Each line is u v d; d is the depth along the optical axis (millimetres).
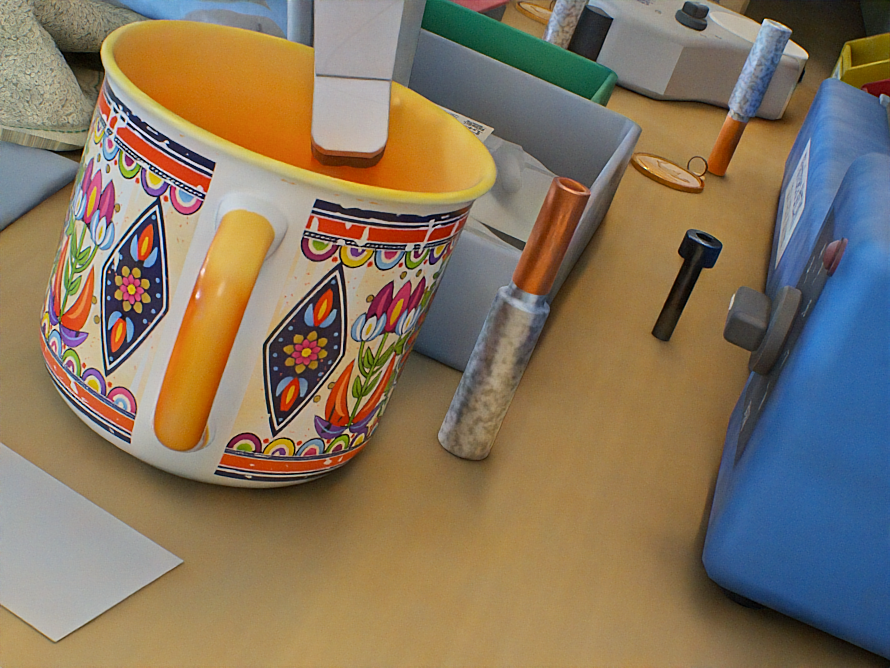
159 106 338
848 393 379
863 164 441
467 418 434
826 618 399
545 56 769
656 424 503
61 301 371
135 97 341
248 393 358
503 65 658
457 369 484
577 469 457
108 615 325
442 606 372
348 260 348
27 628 312
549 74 771
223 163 336
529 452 456
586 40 864
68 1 541
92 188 359
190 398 322
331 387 365
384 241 350
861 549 390
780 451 388
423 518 404
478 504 420
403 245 354
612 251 631
